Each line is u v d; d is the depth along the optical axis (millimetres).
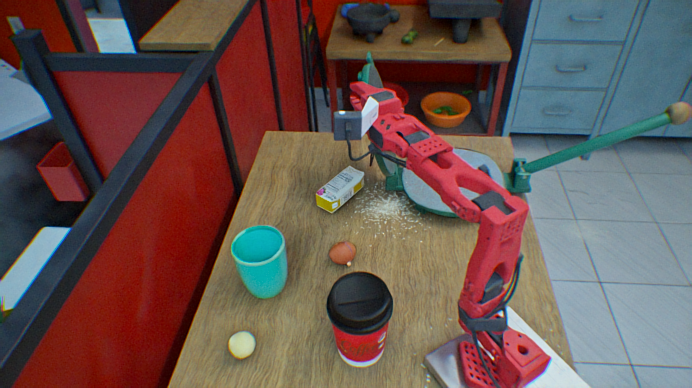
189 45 920
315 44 2440
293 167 998
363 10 2157
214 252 998
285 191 941
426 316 717
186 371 658
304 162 1010
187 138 846
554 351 669
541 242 1967
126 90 973
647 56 1991
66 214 1351
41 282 504
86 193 1138
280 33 1509
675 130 2219
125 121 1026
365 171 983
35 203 1269
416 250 817
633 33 1933
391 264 795
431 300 739
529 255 803
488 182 549
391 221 871
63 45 2762
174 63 912
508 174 915
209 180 956
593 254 1912
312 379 646
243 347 649
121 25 3834
